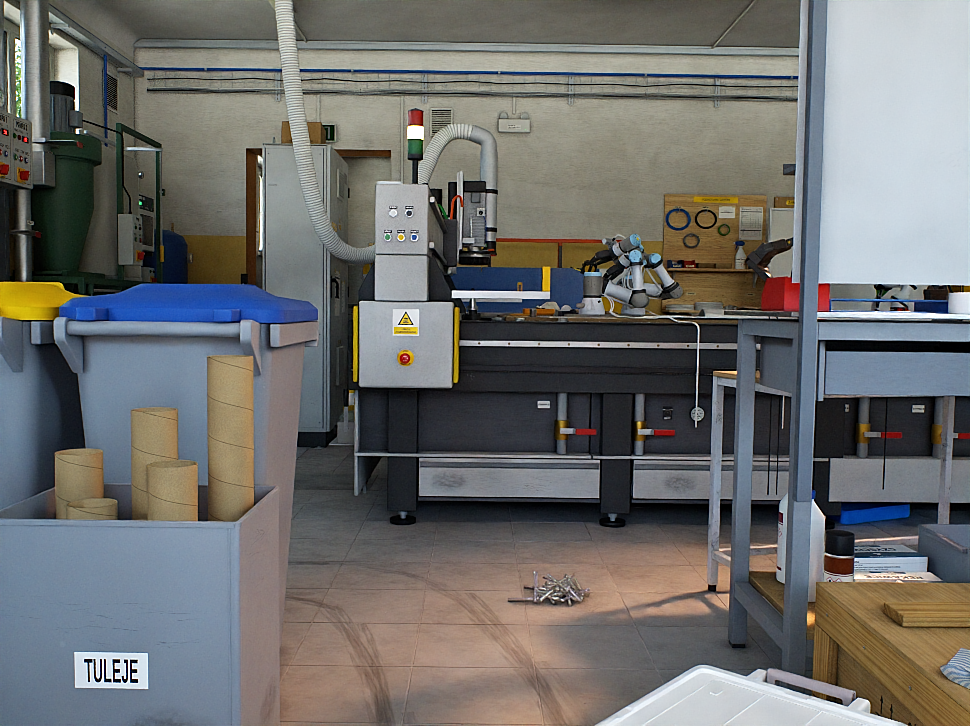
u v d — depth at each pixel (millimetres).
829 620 1635
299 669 2217
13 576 1445
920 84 1852
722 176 8059
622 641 2431
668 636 2472
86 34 6992
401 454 3667
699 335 3625
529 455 3669
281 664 2246
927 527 2334
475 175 8052
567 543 3444
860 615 1515
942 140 1860
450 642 2409
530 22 7338
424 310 3396
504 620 2585
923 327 1916
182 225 8072
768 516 3935
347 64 7986
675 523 3786
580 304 4373
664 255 8086
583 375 3634
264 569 1620
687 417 3745
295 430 2275
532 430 3746
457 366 3416
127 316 1892
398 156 8039
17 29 6305
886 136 1859
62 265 5720
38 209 5598
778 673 1354
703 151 8044
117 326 1823
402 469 3676
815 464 3680
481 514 3909
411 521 3711
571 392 3640
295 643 2387
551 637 2455
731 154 8047
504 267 7578
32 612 1449
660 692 1294
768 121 8029
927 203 1868
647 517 3891
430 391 3735
